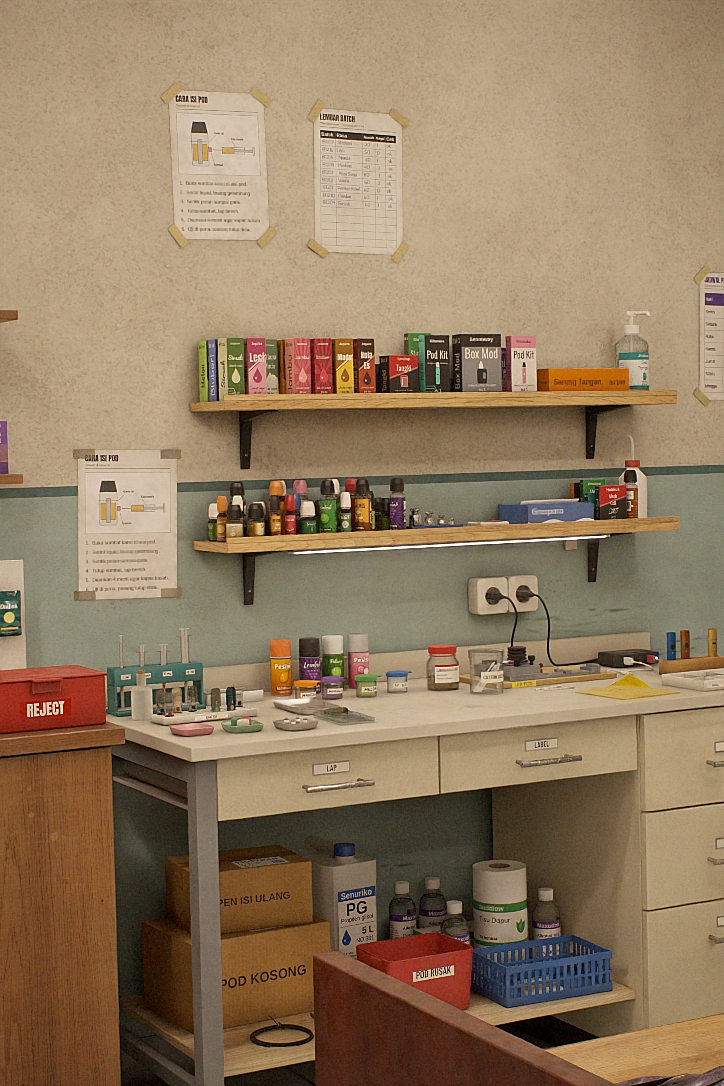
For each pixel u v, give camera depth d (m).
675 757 3.837
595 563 4.426
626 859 3.867
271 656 3.973
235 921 3.699
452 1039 1.441
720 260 4.578
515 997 3.758
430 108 4.192
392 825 4.211
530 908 4.186
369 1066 1.559
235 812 3.409
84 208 3.830
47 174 3.791
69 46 3.803
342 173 4.094
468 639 4.285
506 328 4.304
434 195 4.205
